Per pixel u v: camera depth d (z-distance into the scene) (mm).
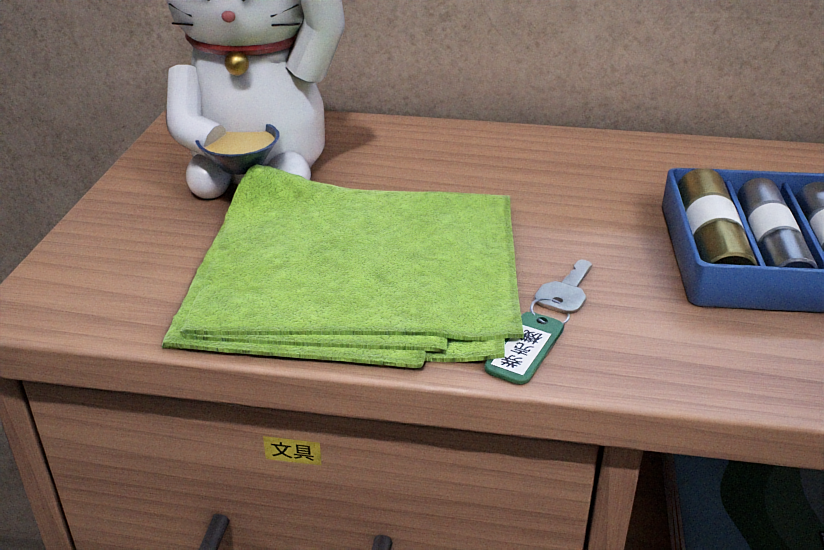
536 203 541
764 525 558
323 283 455
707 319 446
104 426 465
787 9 577
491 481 442
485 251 488
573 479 432
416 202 521
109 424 463
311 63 518
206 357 422
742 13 583
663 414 391
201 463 469
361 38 633
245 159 502
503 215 519
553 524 452
